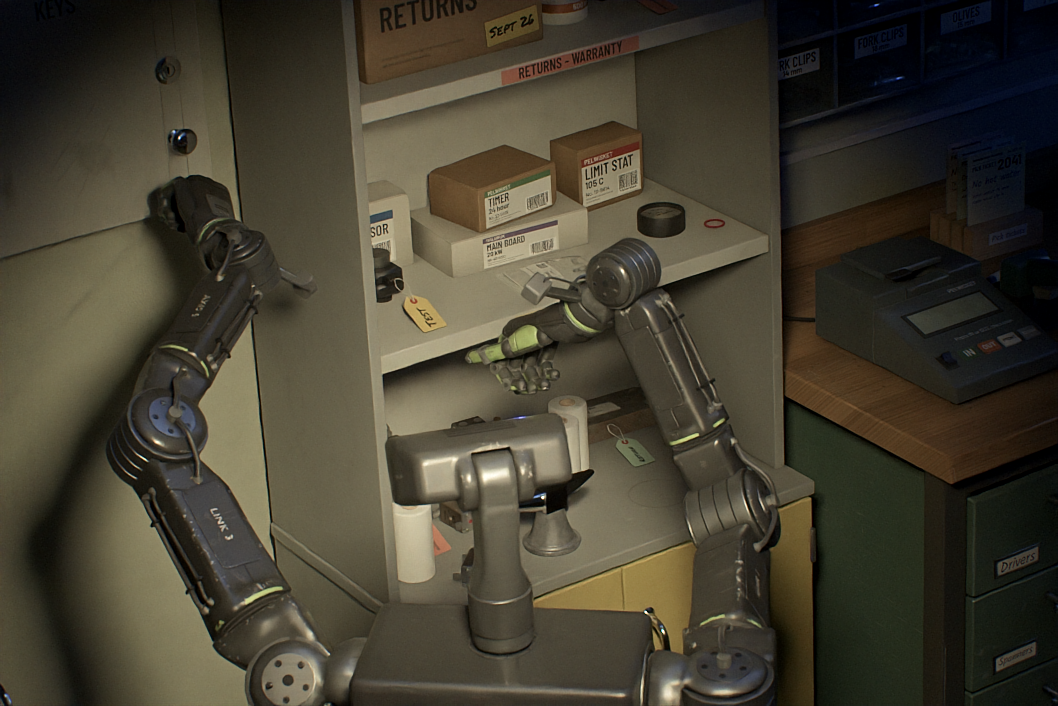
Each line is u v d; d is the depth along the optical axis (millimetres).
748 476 3177
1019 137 4442
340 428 3609
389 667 2889
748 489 3160
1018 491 3794
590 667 2871
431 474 2821
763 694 2891
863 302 3899
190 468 3076
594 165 3872
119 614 3799
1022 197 4267
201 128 3540
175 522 3051
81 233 3494
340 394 3582
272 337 3702
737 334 3915
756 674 2900
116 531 3754
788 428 4061
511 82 3478
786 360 3957
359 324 3486
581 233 3782
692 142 3879
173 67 3489
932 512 3762
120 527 3755
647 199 3923
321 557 3761
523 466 2827
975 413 3782
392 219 3716
